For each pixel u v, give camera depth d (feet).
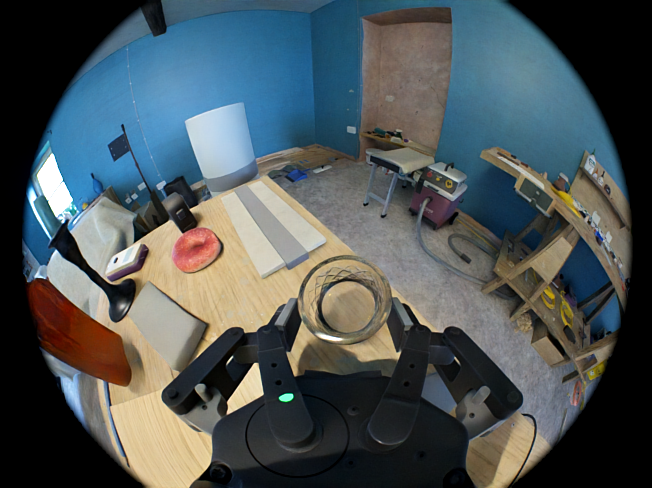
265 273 0.670
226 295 0.632
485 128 2.899
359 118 6.450
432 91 4.198
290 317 0.331
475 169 3.833
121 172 3.903
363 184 6.493
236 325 0.548
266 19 3.156
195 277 0.687
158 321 0.454
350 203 5.590
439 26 1.908
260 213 0.921
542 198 1.226
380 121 6.923
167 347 0.394
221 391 0.174
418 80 4.285
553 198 1.068
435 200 3.973
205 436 0.223
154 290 0.548
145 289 0.545
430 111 4.810
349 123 7.024
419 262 3.900
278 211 0.942
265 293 0.643
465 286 3.335
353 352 0.491
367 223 4.894
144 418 0.172
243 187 1.158
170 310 0.495
